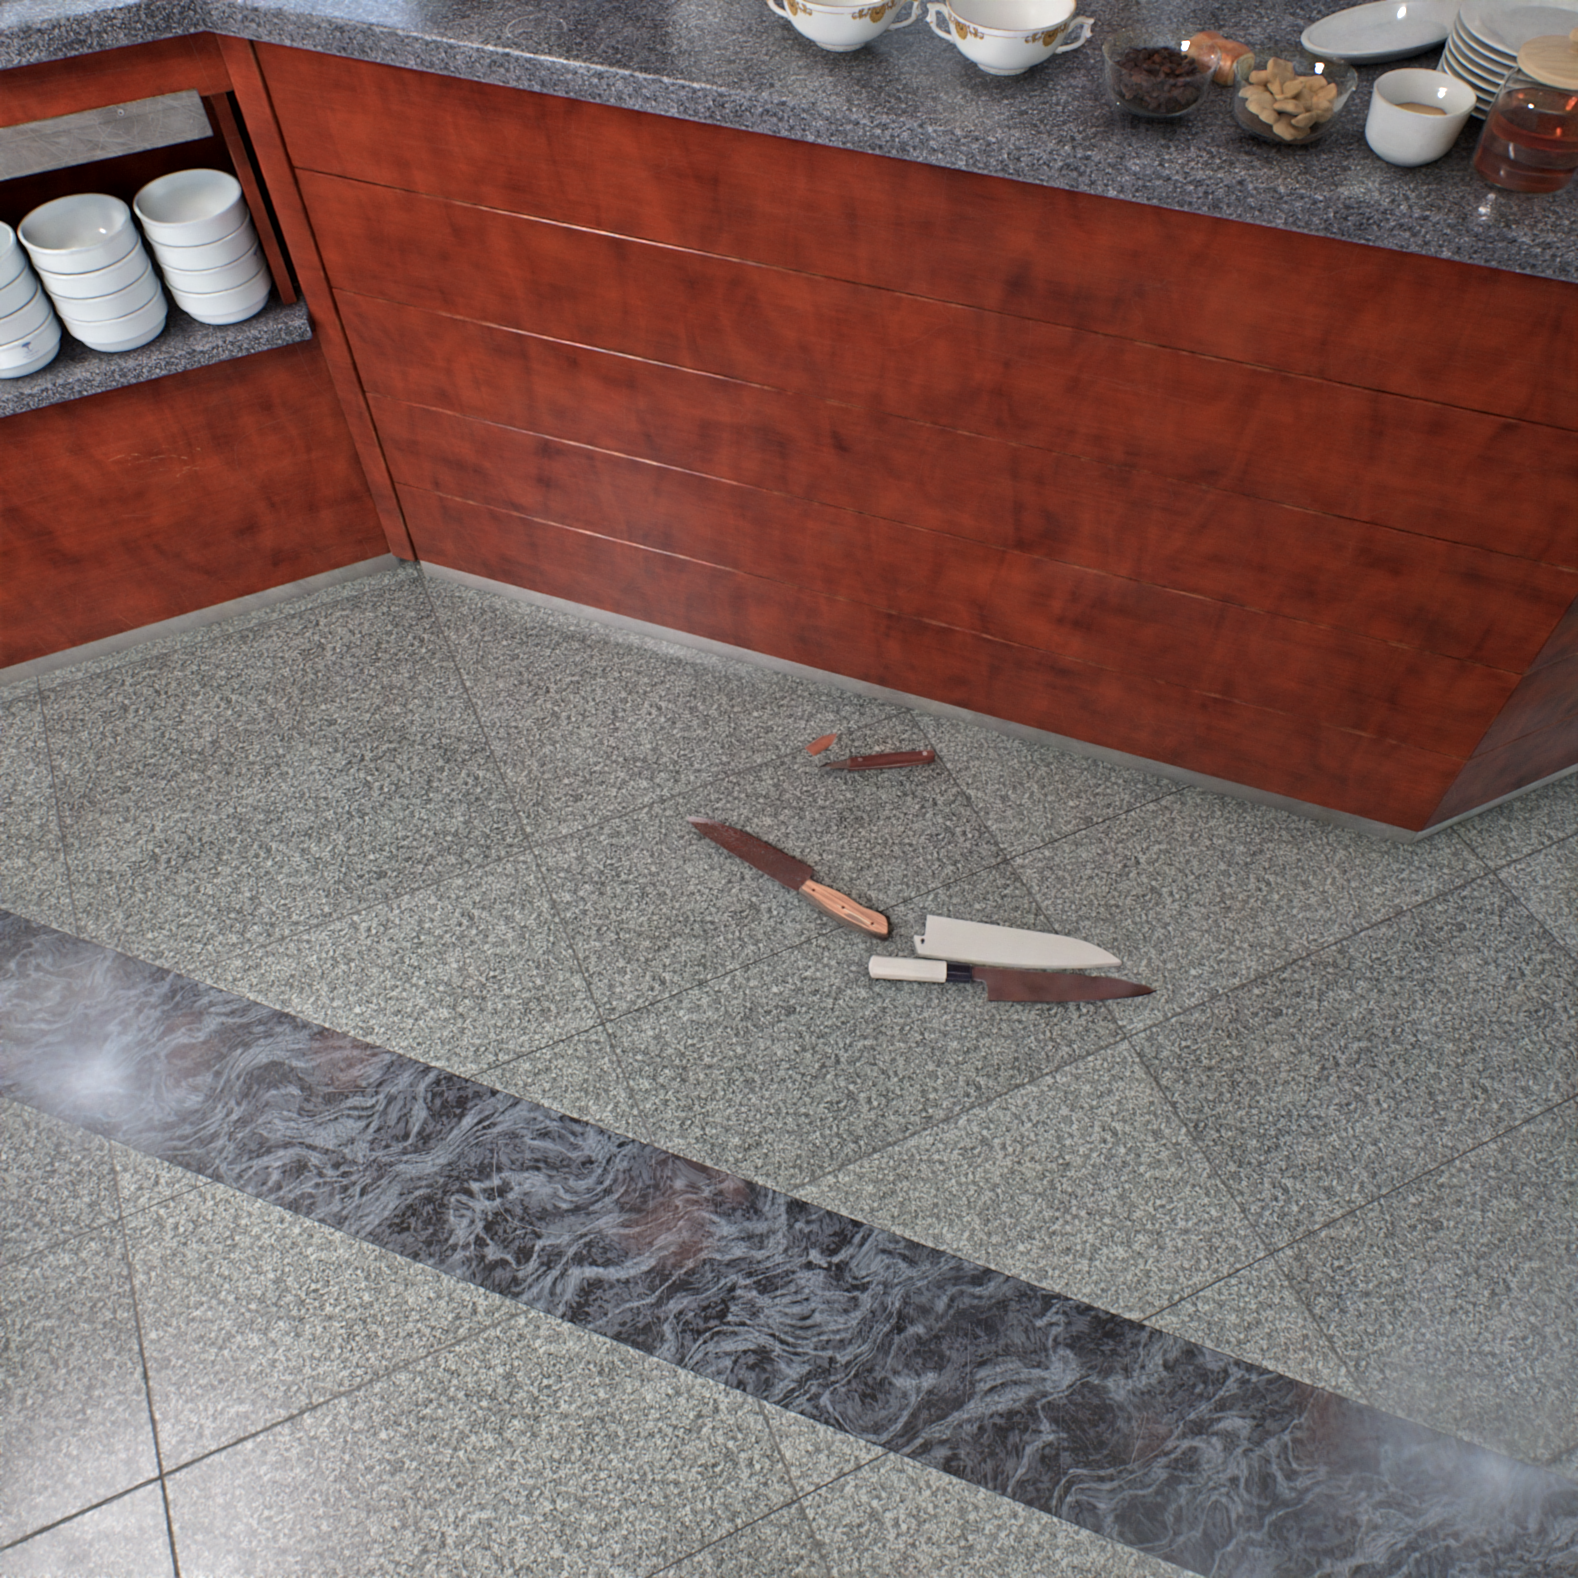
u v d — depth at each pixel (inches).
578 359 66.92
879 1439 55.25
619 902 71.02
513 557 81.10
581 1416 55.83
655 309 62.80
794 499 69.09
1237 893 71.20
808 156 54.10
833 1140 63.03
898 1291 58.84
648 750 77.23
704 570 75.84
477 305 66.53
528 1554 52.80
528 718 78.72
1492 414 52.39
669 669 81.00
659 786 75.66
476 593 84.97
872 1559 52.65
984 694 75.54
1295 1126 63.35
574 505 75.49
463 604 84.38
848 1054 65.68
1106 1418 55.70
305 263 68.13
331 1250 60.02
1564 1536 53.03
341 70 58.78
